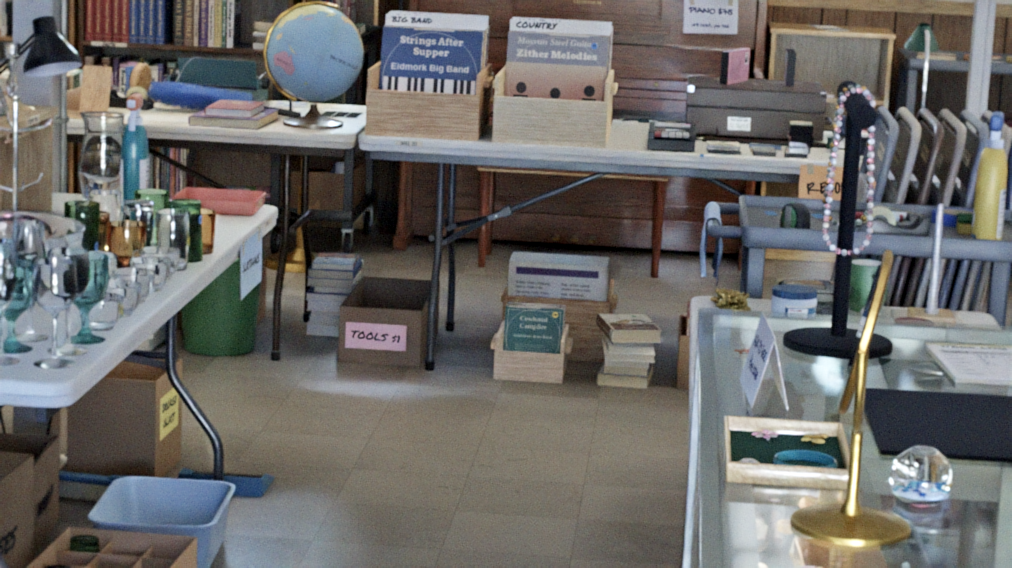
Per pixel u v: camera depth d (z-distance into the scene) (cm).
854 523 215.1
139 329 396.6
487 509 543.5
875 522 215.9
